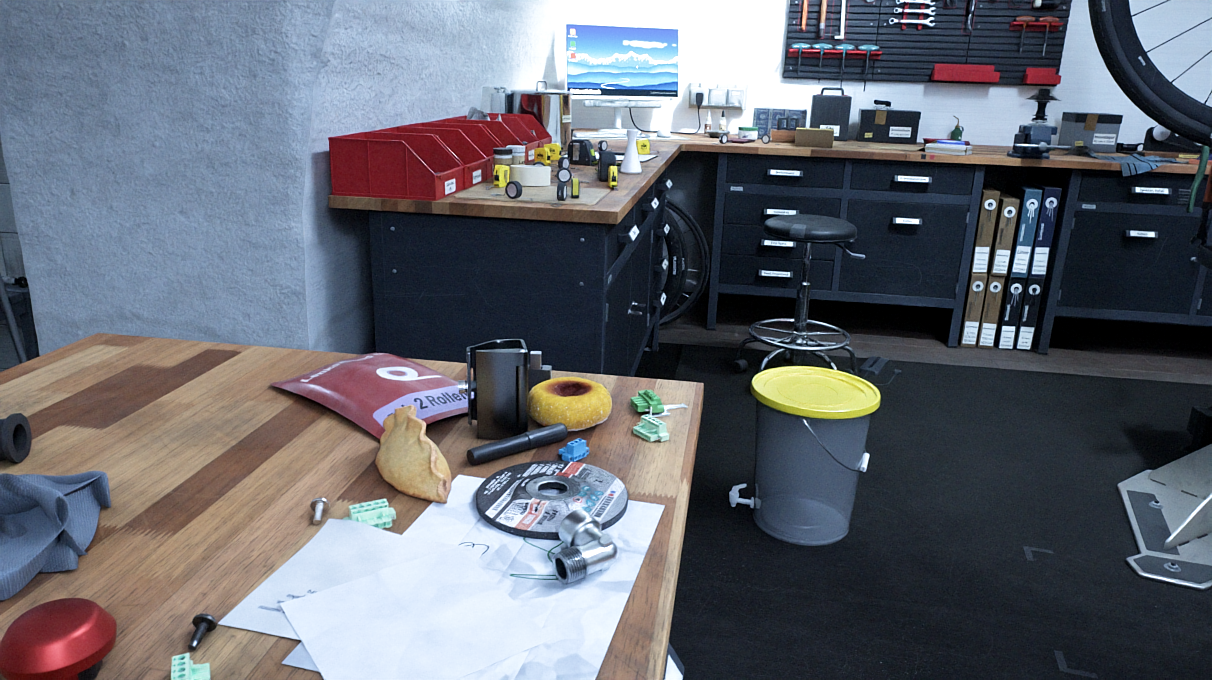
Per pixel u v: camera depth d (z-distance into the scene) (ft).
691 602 6.392
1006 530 7.547
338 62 6.749
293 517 2.038
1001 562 7.048
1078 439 9.500
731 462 8.682
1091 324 14.029
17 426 2.285
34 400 2.663
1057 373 11.604
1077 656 5.930
